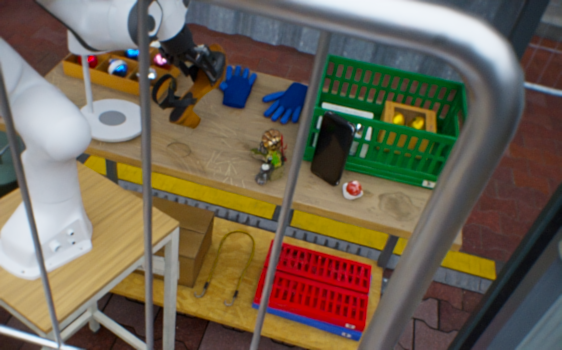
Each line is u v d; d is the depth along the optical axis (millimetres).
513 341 1095
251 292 2047
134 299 2182
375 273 2192
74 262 1250
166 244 1423
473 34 233
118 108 1562
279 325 1960
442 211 297
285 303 1939
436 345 2209
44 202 1169
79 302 1177
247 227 2283
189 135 1544
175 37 1228
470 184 280
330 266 2110
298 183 1457
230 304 1987
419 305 2343
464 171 277
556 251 938
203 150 1505
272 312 1982
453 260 2489
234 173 1453
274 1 242
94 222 1343
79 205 1236
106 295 2180
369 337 392
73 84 1645
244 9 250
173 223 1373
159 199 2089
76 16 1099
